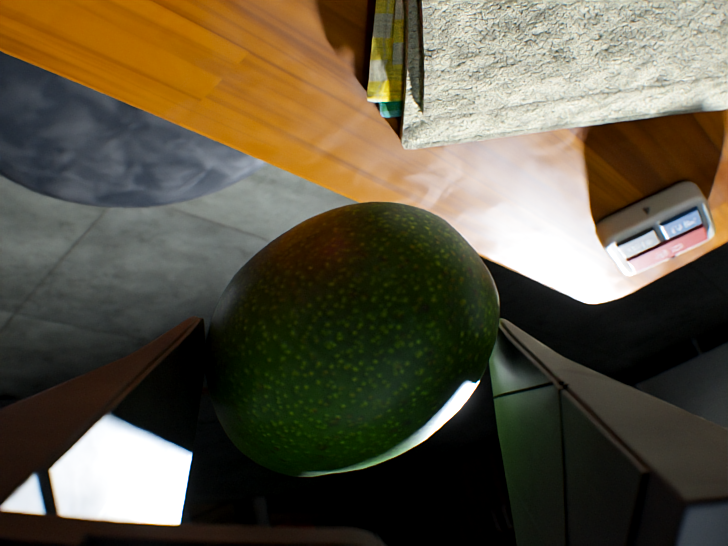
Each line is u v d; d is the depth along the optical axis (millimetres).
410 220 118
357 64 240
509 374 123
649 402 90
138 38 208
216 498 3773
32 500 65
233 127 256
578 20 219
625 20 222
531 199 347
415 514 3983
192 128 251
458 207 339
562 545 92
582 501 86
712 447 75
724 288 2454
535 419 108
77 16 194
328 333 107
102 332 1732
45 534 55
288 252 117
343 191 307
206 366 129
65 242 1357
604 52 236
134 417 94
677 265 466
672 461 72
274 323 110
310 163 285
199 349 132
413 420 114
